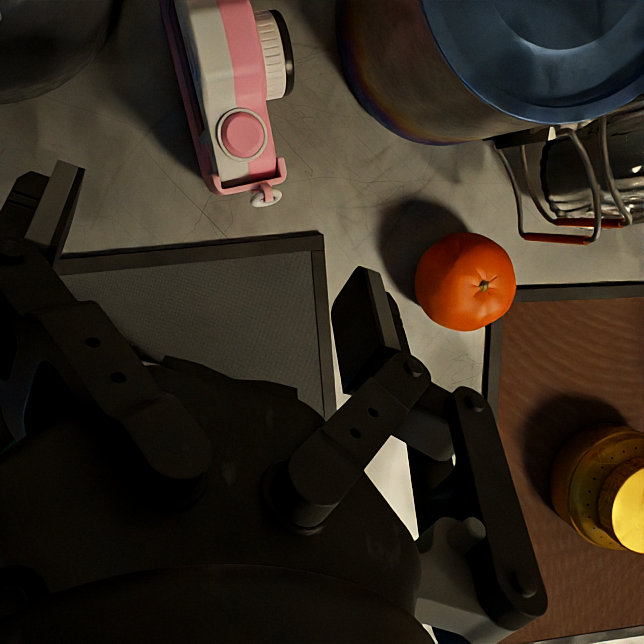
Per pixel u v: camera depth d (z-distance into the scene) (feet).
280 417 0.427
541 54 0.767
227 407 0.412
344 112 1.032
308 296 1.062
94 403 0.349
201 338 1.029
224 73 0.774
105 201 0.964
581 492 1.161
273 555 0.351
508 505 0.465
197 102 0.848
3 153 0.920
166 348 1.017
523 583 0.411
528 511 1.253
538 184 1.143
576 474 1.171
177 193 0.988
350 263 1.080
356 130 1.042
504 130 0.871
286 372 1.076
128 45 0.936
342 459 0.387
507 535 0.442
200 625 0.229
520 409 1.208
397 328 0.596
